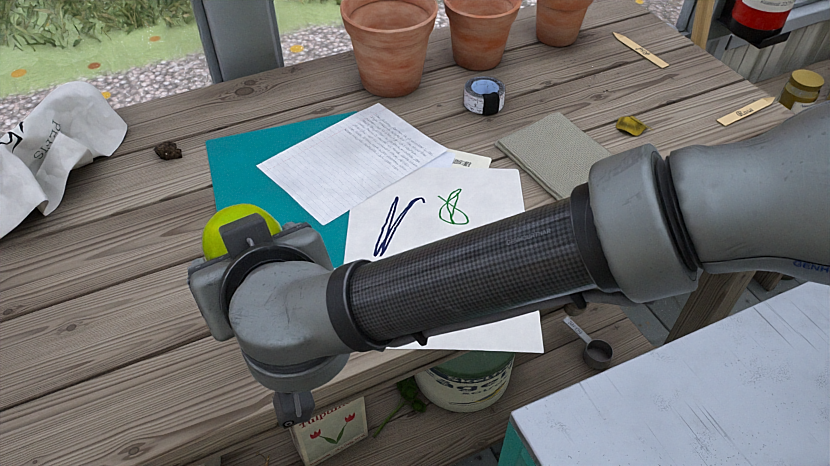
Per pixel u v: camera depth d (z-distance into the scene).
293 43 2.555
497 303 0.279
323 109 0.920
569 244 0.253
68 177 0.822
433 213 0.779
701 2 1.234
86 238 0.752
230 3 0.914
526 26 1.076
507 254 0.267
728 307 1.100
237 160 0.845
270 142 0.869
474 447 1.211
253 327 0.328
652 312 1.691
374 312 0.304
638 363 0.627
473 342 0.659
